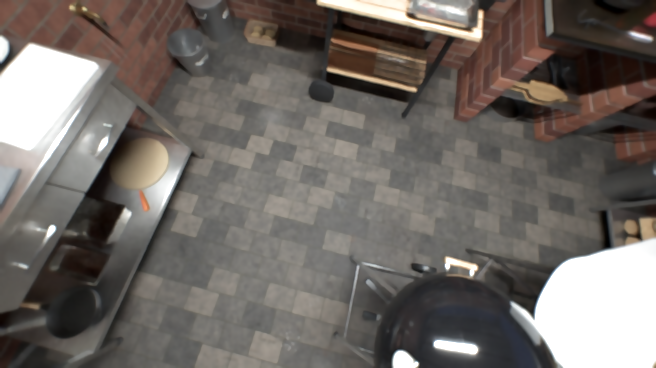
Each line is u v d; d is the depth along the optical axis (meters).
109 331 1.384
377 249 1.595
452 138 1.882
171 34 1.743
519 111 1.976
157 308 1.431
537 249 1.644
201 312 1.435
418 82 1.717
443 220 1.676
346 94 1.963
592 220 1.727
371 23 1.899
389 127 1.886
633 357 0.852
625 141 1.860
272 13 2.039
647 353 0.855
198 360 1.361
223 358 1.369
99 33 1.342
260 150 1.775
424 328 0.634
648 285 0.867
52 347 1.184
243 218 1.617
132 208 1.408
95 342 1.199
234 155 1.753
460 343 0.594
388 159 1.800
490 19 1.652
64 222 0.877
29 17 1.049
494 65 1.550
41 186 0.768
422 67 1.761
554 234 1.682
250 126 1.832
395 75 1.725
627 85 1.359
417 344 0.621
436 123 1.917
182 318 1.421
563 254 1.642
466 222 1.679
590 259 0.925
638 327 0.883
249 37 2.001
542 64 1.701
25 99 0.805
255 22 2.074
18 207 0.723
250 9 2.056
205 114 1.846
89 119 0.872
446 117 1.939
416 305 0.689
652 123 1.593
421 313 0.665
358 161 1.784
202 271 1.504
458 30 1.042
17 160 0.755
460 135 1.893
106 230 1.363
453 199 1.727
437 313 0.647
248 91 1.928
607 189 1.754
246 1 1.994
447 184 1.760
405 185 1.743
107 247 1.337
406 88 1.696
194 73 1.895
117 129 0.991
